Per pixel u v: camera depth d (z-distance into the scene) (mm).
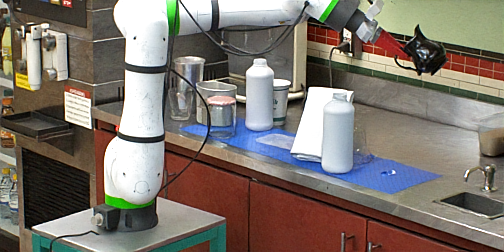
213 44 4418
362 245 3263
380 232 3207
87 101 4126
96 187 4128
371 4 3187
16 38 4229
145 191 3133
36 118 4356
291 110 4039
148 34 3036
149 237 3292
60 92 4237
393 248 3183
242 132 3765
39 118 4343
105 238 3280
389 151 3588
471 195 3215
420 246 3113
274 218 3500
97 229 3347
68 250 3272
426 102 3934
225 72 4487
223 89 3874
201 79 3964
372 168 3415
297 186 3436
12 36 4397
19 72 4406
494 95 3765
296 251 3457
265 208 3521
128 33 3062
